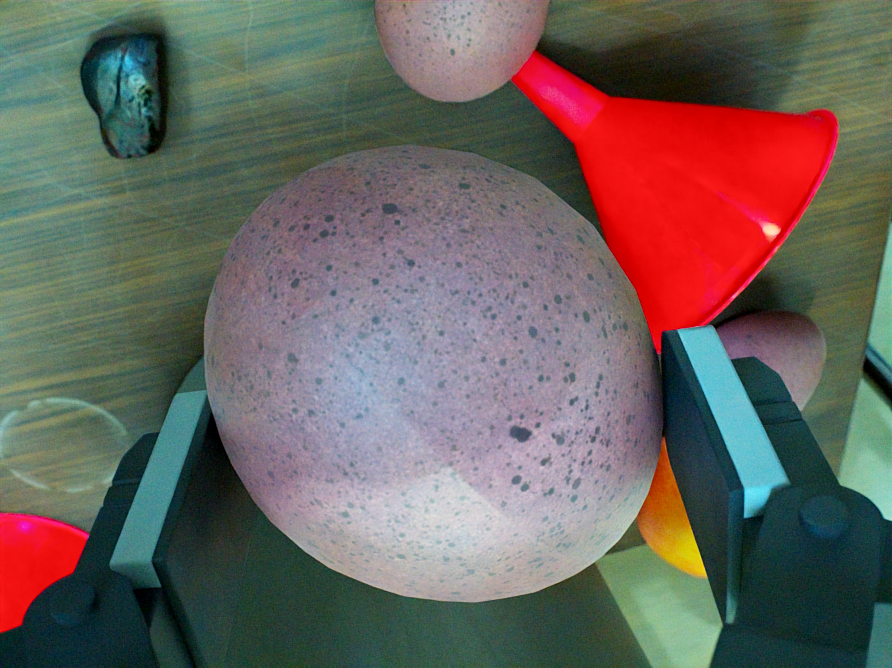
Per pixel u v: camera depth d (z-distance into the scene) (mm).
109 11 334
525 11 308
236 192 391
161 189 383
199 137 372
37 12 329
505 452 108
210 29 346
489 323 106
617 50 384
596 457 116
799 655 75
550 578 129
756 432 110
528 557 119
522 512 112
